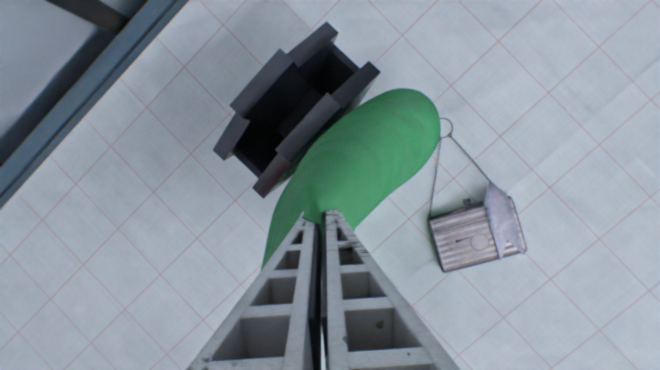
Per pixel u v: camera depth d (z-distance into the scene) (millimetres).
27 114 396
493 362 302
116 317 334
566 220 288
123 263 329
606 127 281
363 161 143
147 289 329
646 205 282
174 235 322
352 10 294
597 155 283
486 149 291
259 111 227
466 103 290
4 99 359
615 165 282
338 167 129
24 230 337
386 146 166
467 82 289
